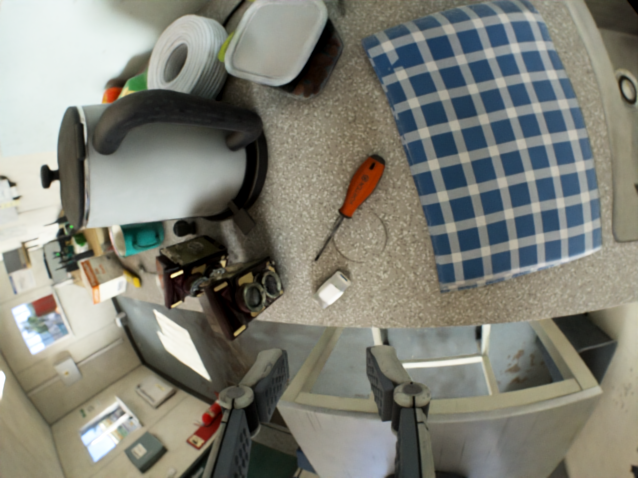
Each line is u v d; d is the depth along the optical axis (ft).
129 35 0.800
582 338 1.639
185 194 0.701
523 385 3.086
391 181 0.763
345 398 1.205
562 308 0.560
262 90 0.857
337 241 0.916
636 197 0.300
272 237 1.044
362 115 0.733
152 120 0.369
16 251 4.628
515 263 0.613
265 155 0.915
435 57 0.532
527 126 0.481
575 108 0.365
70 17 0.429
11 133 0.843
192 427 7.164
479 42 0.439
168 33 0.763
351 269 0.923
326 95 0.761
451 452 0.832
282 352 0.324
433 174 0.673
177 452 5.853
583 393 0.472
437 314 0.814
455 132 0.601
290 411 1.243
